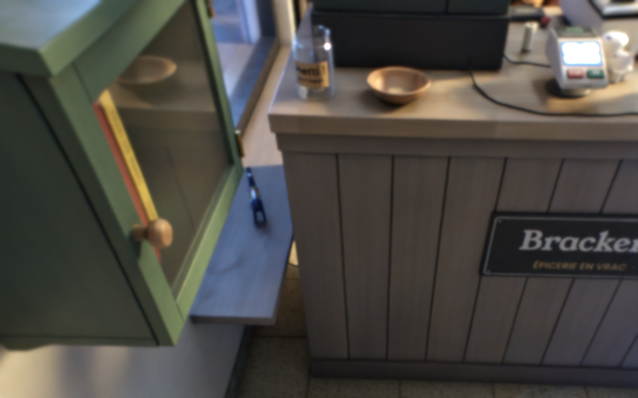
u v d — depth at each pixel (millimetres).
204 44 650
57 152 400
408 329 1513
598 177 1135
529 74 1127
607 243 1254
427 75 1117
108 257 475
